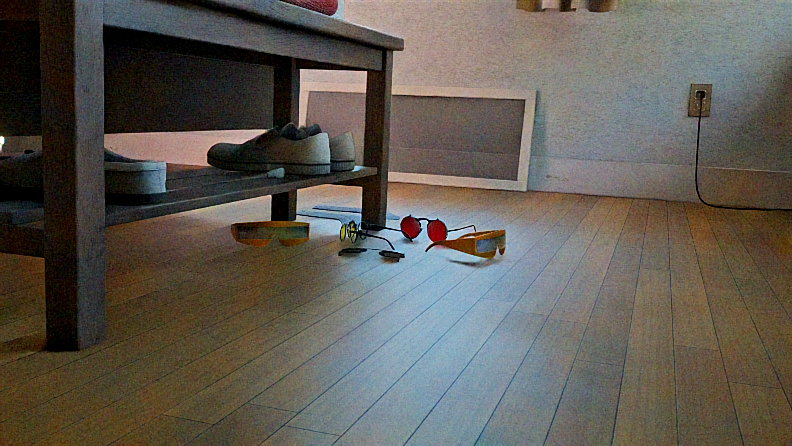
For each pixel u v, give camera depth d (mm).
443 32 3024
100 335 931
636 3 2791
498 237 1591
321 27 1396
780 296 1347
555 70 2909
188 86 1641
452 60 3027
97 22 879
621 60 2831
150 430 695
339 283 1296
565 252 1680
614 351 989
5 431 679
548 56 2911
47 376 815
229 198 1206
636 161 2858
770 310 1243
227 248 1555
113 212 953
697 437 733
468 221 2080
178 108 1614
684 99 2780
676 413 790
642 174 2842
